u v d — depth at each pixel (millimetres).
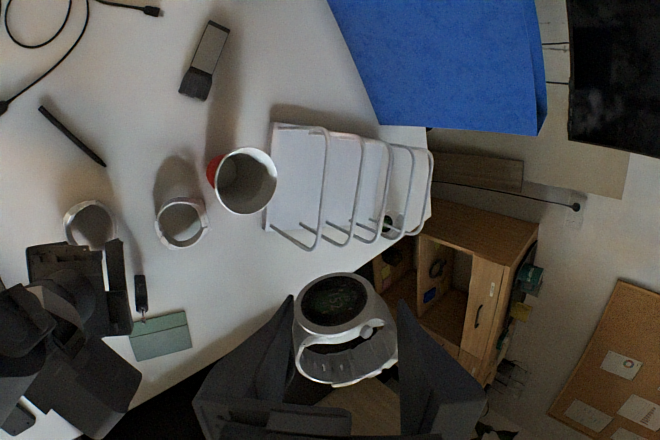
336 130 514
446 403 89
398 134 620
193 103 353
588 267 1012
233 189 400
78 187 284
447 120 442
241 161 390
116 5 247
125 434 367
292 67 428
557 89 868
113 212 320
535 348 1379
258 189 365
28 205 244
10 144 213
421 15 338
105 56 263
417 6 331
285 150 442
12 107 204
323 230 554
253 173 379
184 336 420
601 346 1008
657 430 720
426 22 341
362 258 645
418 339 126
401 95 476
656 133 431
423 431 100
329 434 80
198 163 380
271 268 501
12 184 225
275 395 129
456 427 93
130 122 308
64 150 262
